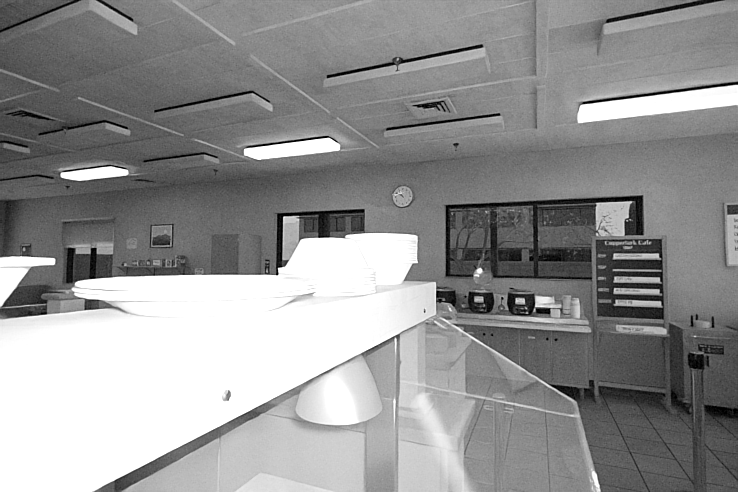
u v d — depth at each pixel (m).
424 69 2.777
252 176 6.853
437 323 0.881
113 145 4.963
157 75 3.110
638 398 4.434
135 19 2.383
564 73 2.985
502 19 2.358
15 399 0.187
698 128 4.242
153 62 2.862
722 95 3.165
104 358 0.226
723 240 4.360
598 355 4.775
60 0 2.211
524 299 4.636
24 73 3.089
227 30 2.491
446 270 5.617
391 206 5.908
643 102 3.365
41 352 0.211
